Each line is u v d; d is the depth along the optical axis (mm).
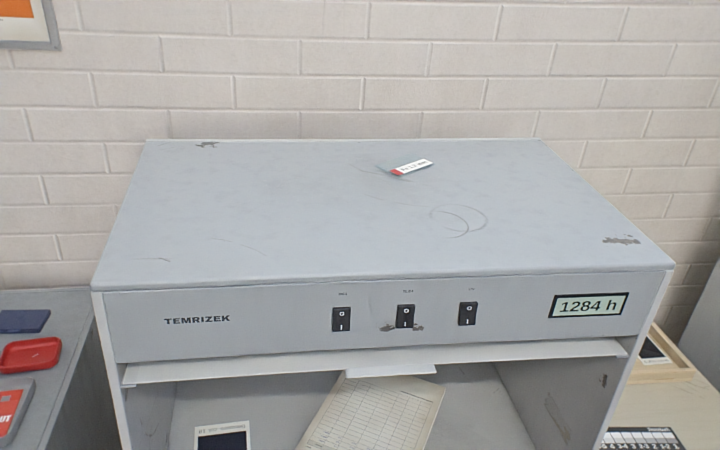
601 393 914
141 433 871
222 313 706
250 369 777
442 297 738
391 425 1149
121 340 707
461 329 772
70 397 1077
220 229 773
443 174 953
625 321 802
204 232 765
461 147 1054
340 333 748
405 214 833
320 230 783
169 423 1126
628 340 844
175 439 1119
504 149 1055
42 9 1070
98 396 1256
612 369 884
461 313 749
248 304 704
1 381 1046
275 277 689
